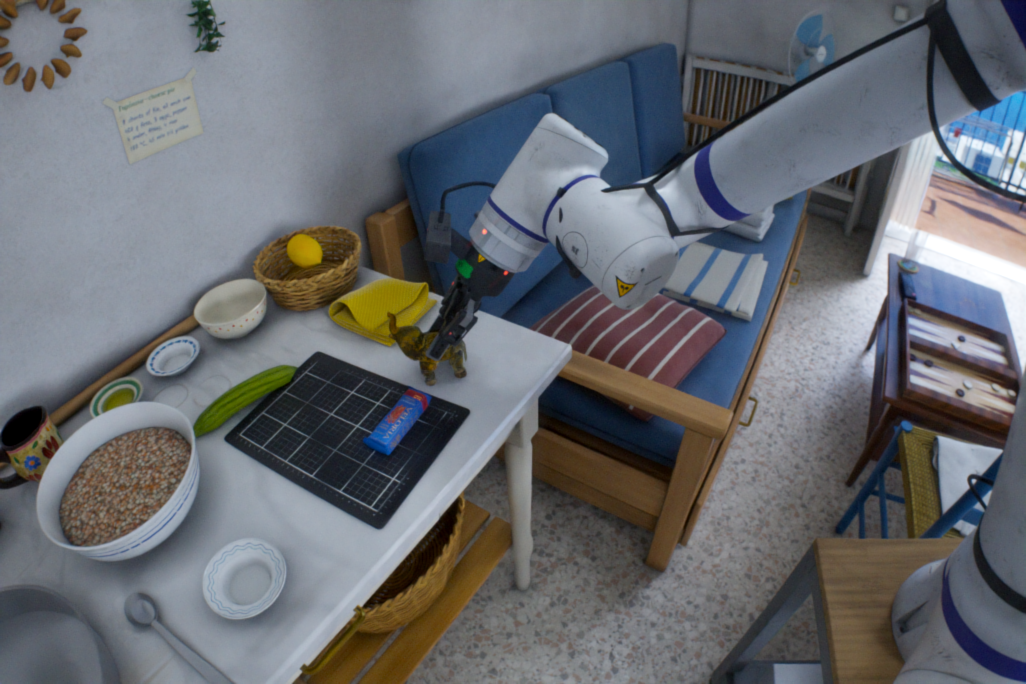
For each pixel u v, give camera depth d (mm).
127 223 792
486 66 1482
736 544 1408
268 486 668
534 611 1296
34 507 613
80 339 771
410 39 1204
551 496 1580
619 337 1306
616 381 1110
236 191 964
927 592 553
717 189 591
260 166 992
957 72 328
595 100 1770
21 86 565
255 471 687
